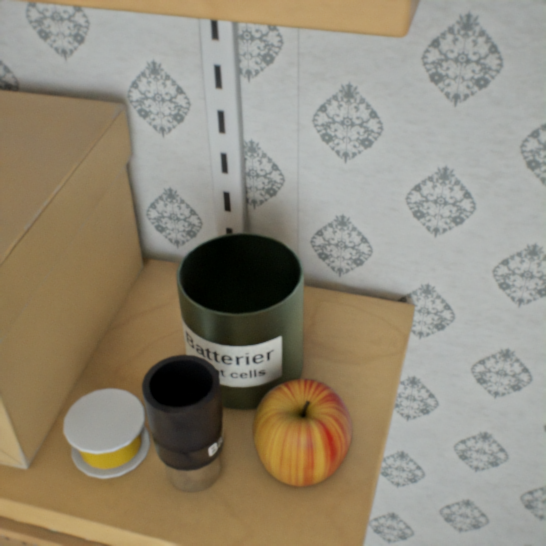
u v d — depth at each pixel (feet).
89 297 1.686
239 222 1.845
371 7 0.657
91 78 1.748
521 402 2.024
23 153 1.538
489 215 1.683
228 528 1.417
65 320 1.589
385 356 1.724
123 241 1.823
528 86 1.473
